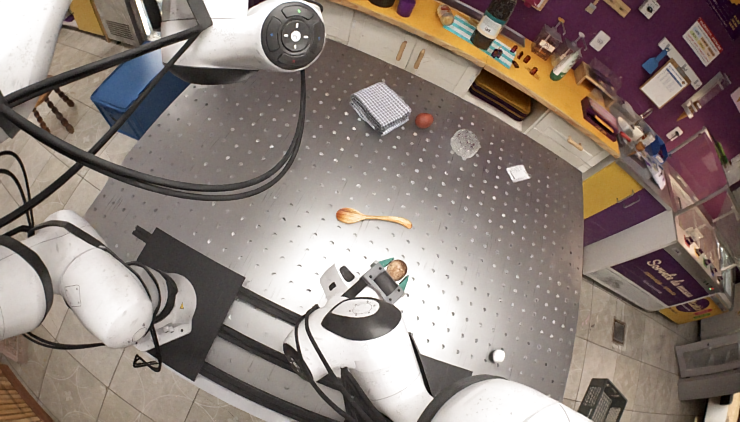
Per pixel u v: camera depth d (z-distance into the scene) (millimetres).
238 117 904
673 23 811
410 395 347
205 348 601
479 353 775
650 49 1022
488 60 1150
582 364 1640
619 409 1545
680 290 1434
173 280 558
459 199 965
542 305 880
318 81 1037
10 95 85
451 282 843
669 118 1250
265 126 912
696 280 1257
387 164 954
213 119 881
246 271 730
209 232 745
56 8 96
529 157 1138
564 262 971
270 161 867
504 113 1452
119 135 1554
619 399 1486
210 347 607
